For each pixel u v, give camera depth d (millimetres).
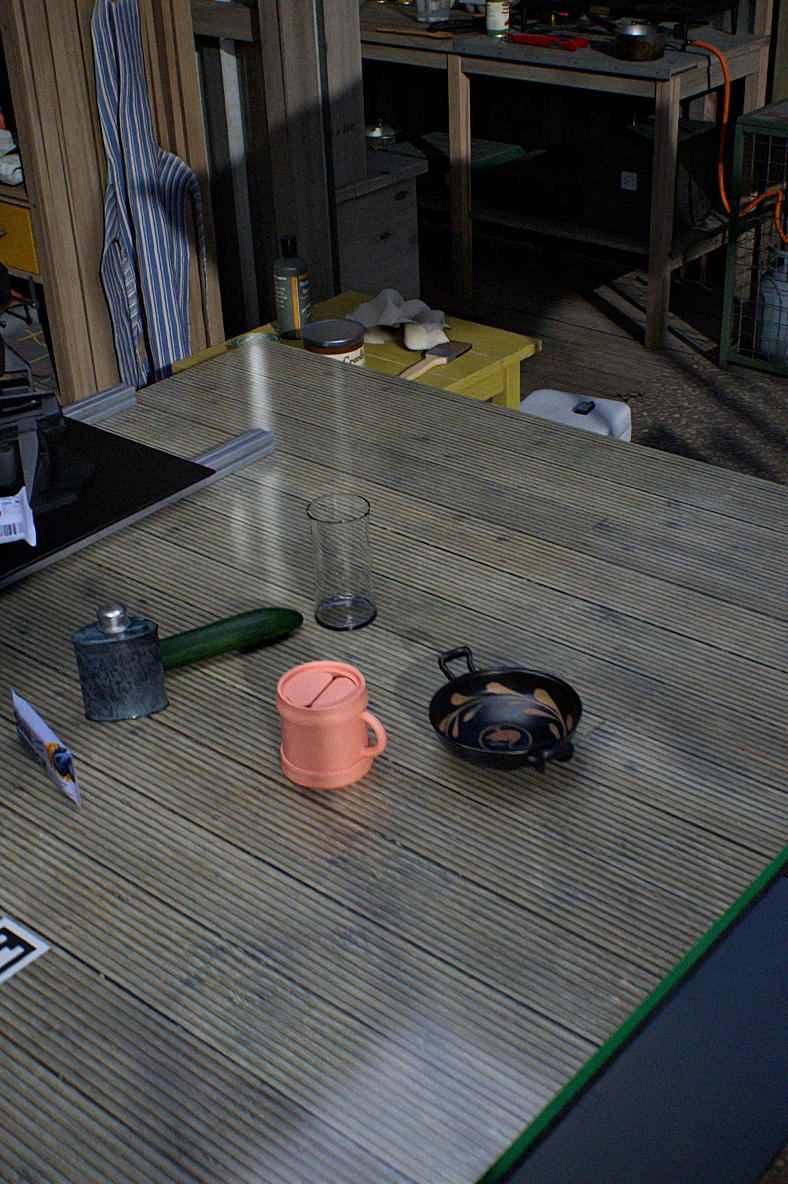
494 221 4971
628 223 4729
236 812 1454
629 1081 1949
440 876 1363
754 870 1353
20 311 3550
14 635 1750
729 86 4377
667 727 1544
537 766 1422
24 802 1480
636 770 1485
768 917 2197
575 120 5251
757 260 5005
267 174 3343
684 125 4718
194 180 3218
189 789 1488
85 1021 1229
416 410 2257
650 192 4634
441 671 1650
